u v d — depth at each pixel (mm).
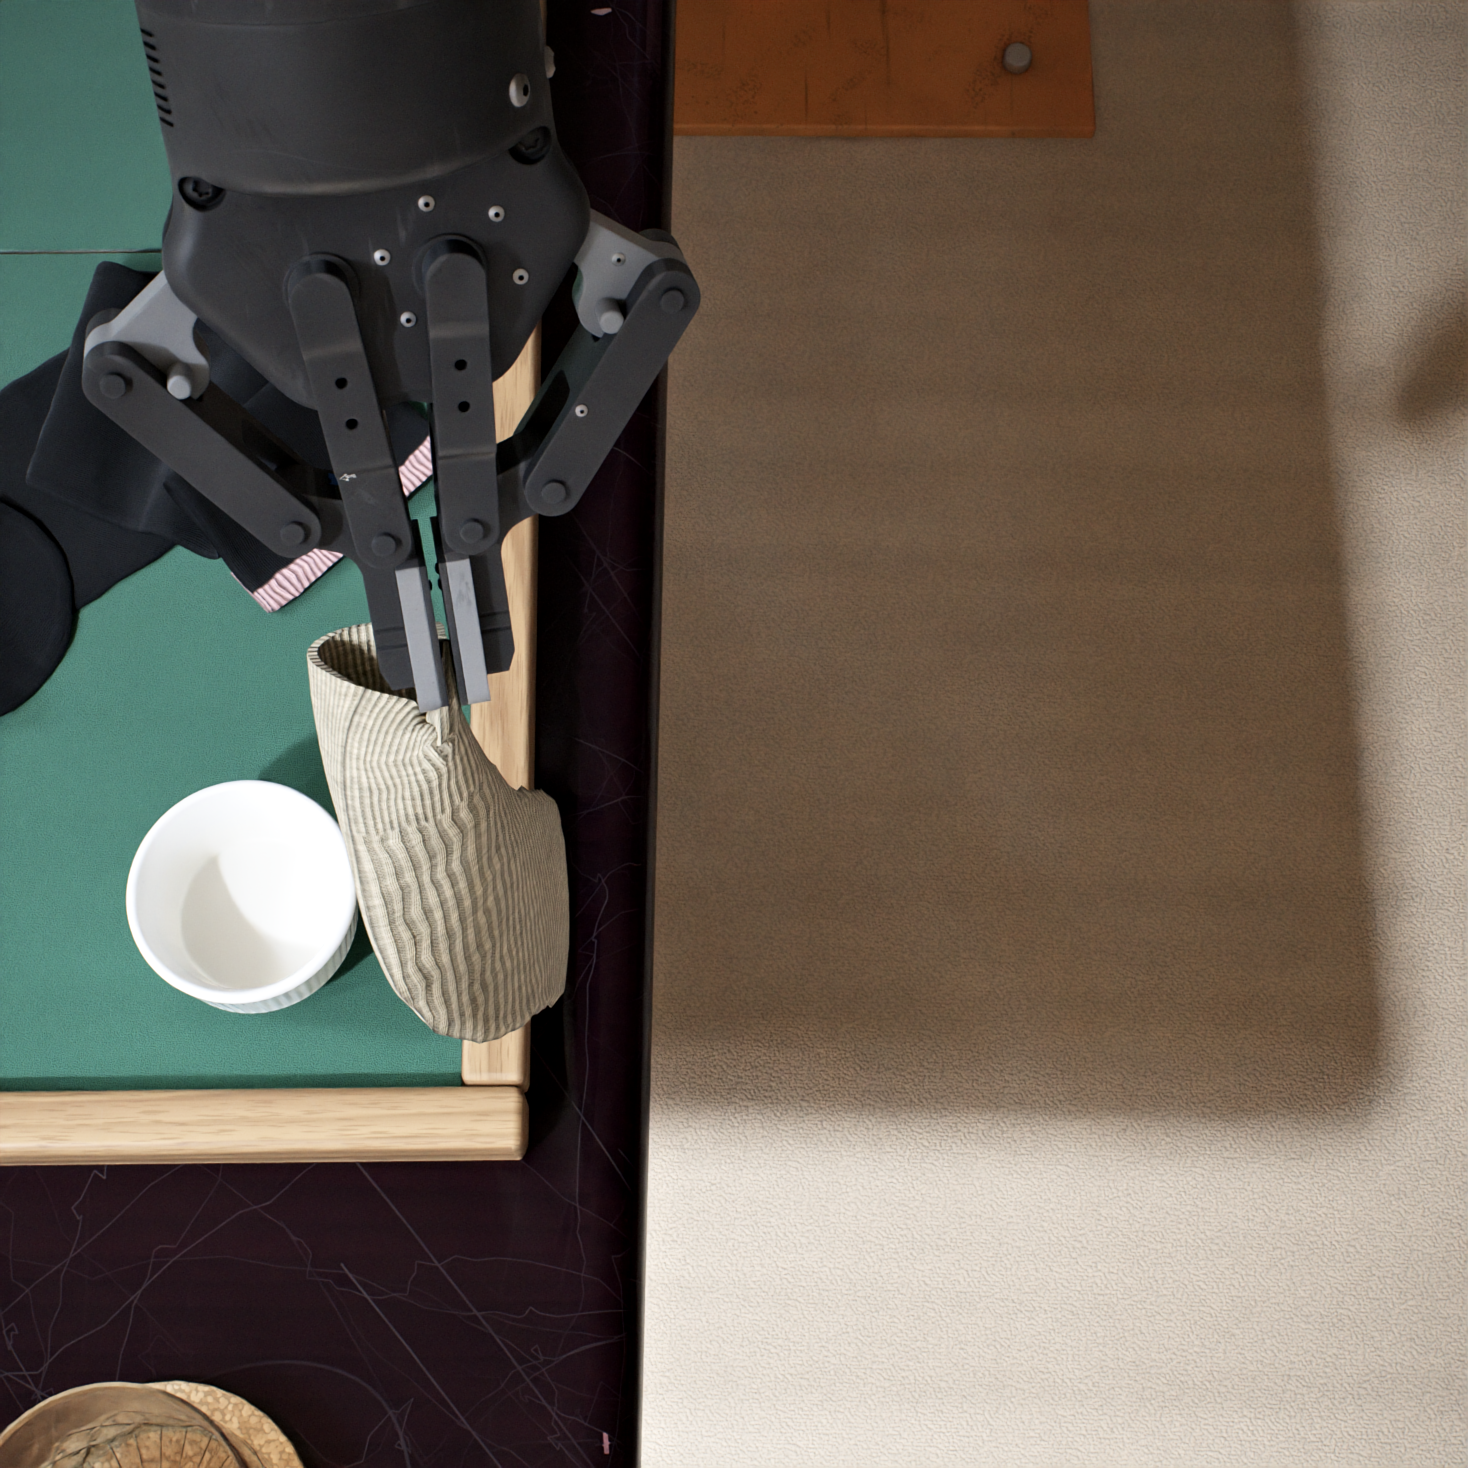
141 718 786
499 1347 727
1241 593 1450
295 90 424
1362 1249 1313
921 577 1453
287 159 431
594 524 823
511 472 503
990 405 1494
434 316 468
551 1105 753
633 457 833
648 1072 771
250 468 486
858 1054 1350
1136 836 1396
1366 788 1407
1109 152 1559
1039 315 1516
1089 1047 1352
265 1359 726
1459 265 1530
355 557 506
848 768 1410
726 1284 1306
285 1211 742
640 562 822
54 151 863
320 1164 747
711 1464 1273
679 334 488
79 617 799
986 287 1523
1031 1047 1352
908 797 1404
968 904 1381
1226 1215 1320
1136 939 1374
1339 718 1422
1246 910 1380
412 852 544
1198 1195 1323
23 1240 738
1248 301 1520
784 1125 1336
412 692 561
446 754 529
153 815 775
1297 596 1449
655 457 841
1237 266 1529
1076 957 1370
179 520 798
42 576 799
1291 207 1544
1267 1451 1276
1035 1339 1296
